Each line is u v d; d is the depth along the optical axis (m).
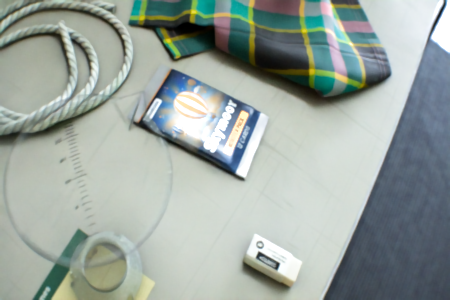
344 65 0.448
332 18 0.488
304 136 0.418
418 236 1.434
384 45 0.509
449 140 1.690
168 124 0.395
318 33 0.462
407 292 1.320
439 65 1.931
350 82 0.442
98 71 0.424
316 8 0.488
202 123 0.401
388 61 0.481
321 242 0.363
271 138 0.411
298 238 0.363
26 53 0.425
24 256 0.320
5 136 0.372
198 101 0.413
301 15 0.484
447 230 1.462
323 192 0.389
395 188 1.524
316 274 0.348
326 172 0.400
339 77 0.433
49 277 0.315
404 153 1.614
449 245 1.430
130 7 0.478
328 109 0.440
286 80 0.452
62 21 0.432
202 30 0.468
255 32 0.448
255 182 0.385
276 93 0.441
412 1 0.573
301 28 0.471
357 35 0.503
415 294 1.319
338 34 0.487
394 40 0.518
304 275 0.346
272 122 0.421
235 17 0.457
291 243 0.360
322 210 0.379
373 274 1.340
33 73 0.413
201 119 0.403
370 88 0.466
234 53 0.446
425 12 0.566
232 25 0.447
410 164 1.591
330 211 0.380
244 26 0.450
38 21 0.450
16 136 0.374
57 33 0.440
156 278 0.329
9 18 0.437
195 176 0.380
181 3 0.477
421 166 1.595
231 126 0.404
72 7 0.461
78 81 0.415
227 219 0.363
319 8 0.487
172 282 0.329
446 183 1.571
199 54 0.453
